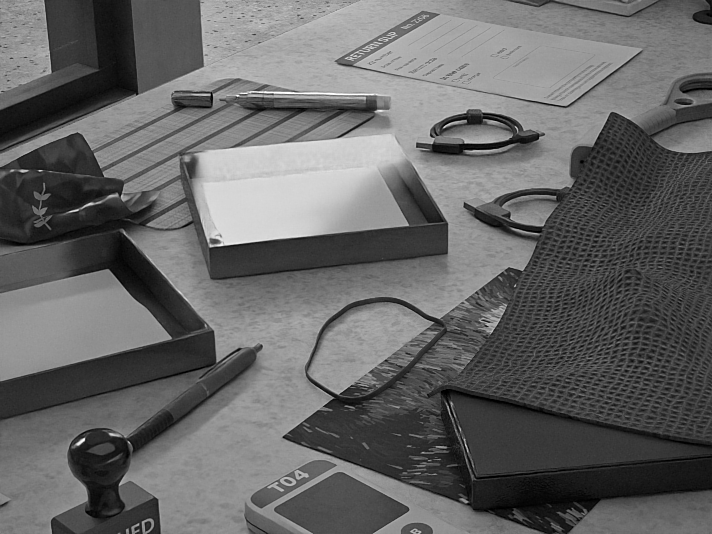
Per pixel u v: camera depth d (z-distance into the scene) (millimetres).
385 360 1003
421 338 1026
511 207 1188
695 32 1497
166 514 872
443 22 1530
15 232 1145
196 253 1134
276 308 1064
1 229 1142
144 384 986
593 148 1198
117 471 811
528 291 1069
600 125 1239
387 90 1388
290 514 844
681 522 858
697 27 1508
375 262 1117
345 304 1067
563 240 1121
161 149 1286
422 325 1042
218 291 1086
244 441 931
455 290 1081
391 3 1582
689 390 923
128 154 1279
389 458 912
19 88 3033
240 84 1403
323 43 1490
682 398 916
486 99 1367
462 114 1320
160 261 1125
